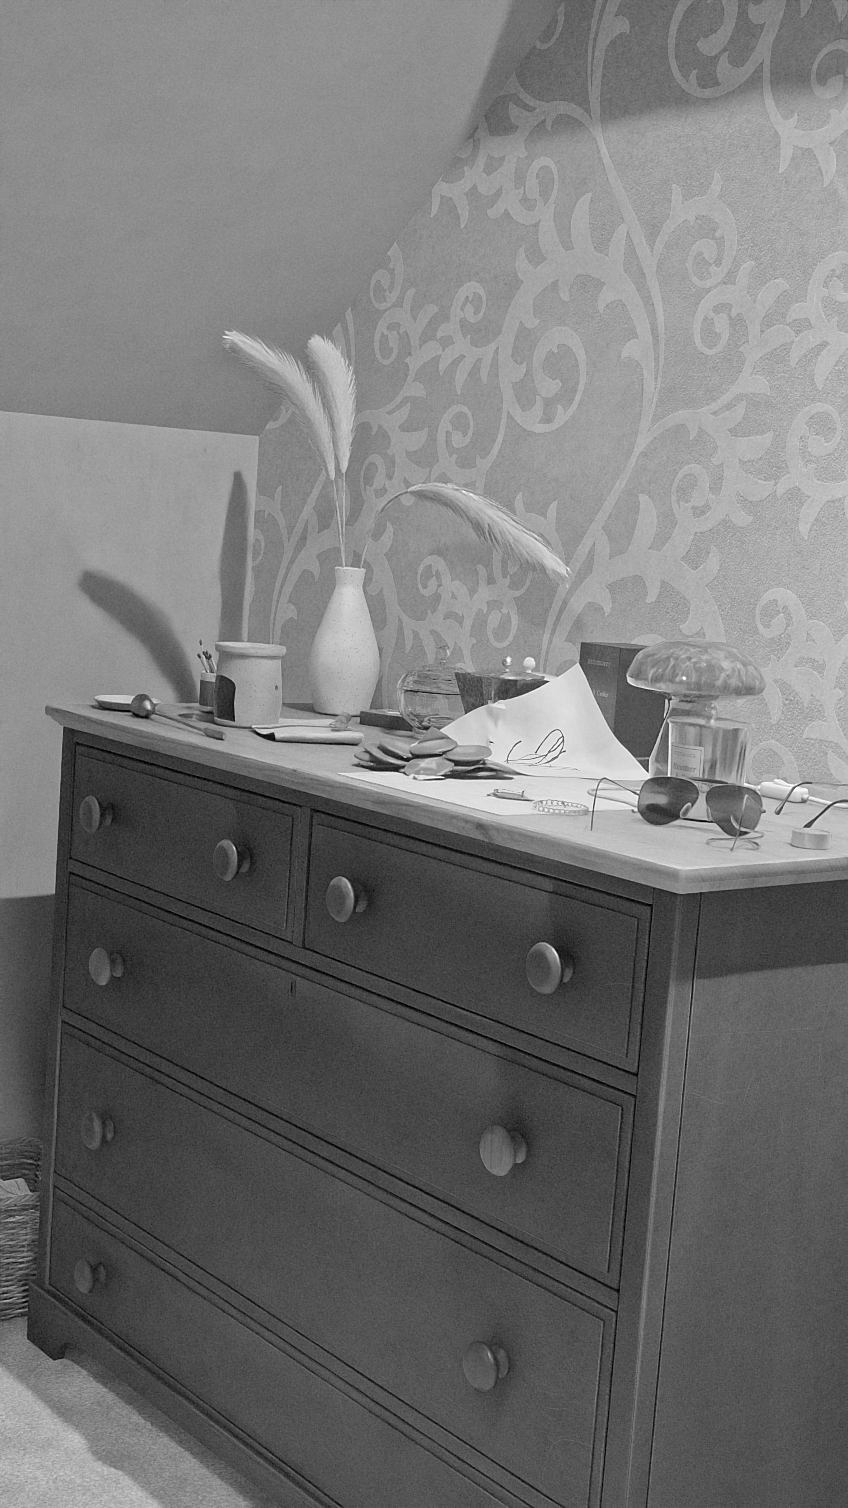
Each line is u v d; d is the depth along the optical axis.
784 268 2.354
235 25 2.490
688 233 2.478
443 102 2.740
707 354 2.456
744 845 1.915
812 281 2.320
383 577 3.004
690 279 2.477
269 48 2.543
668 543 2.517
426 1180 2.098
